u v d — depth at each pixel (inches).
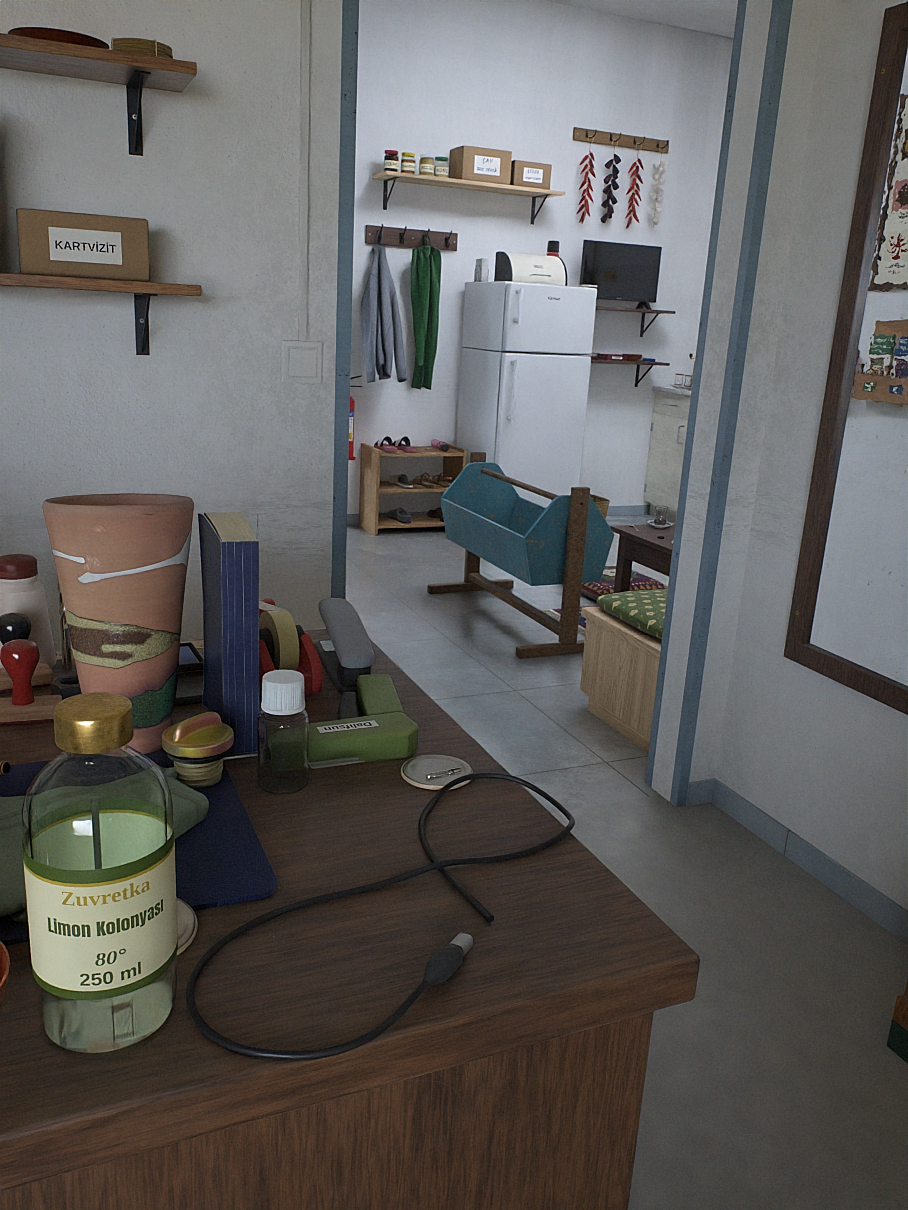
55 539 28.64
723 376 93.52
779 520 94.51
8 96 63.51
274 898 23.85
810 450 90.21
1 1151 16.80
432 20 209.68
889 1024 73.42
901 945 83.11
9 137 64.15
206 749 28.01
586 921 23.63
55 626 74.00
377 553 208.13
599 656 126.29
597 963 22.10
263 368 74.81
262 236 72.12
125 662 29.32
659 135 238.08
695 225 248.94
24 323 67.51
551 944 22.68
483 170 214.55
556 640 157.74
